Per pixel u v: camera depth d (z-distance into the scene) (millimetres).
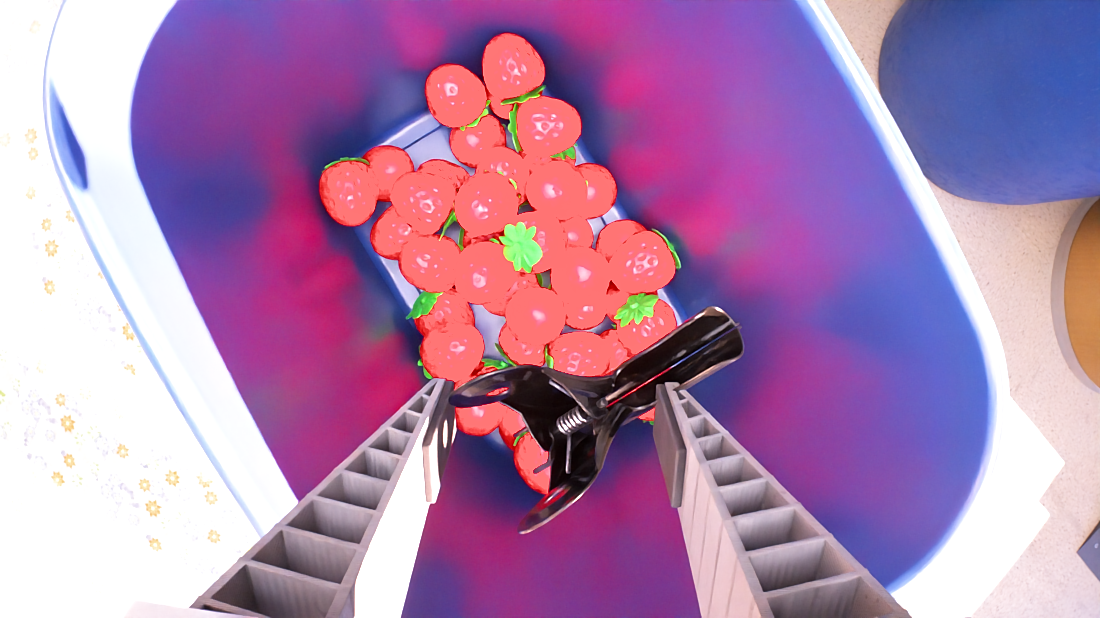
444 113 512
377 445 132
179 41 278
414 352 542
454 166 552
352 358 390
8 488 578
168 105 289
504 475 548
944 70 1208
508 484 531
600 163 580
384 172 530
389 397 415
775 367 431
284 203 432
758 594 85
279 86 388
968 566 641
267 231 373
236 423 231
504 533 435
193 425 215
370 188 510
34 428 577
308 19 342
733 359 150
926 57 1258
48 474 580
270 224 384
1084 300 1440
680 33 315
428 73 512
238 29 310
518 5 453
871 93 223
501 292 516
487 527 431
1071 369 1573
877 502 282
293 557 99
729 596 97
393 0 376
